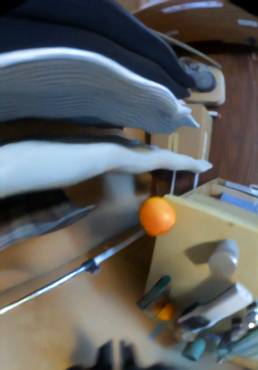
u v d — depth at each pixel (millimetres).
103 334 428
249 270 187
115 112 201
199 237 251
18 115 124
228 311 179
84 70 72
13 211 216
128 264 791
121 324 474
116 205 926
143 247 882
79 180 134
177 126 307
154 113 232
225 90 508
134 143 469
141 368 60
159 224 243
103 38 76
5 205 241
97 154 133
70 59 51
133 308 545
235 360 222
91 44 83
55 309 498
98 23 51
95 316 499
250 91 394
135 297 599
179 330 309
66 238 721
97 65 67
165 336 420
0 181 75
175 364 305
